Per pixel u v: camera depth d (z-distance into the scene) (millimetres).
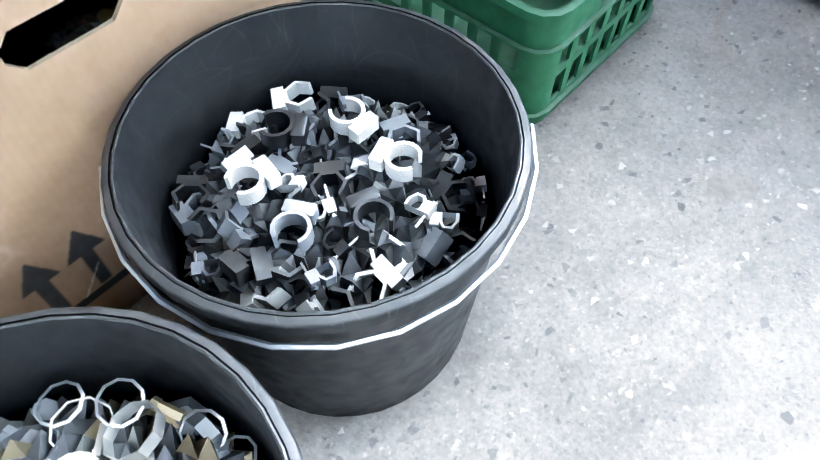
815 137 803
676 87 850
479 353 648
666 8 937
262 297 473
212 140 589
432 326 483
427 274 498
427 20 550
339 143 554
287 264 486
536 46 708
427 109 604
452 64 548
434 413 615
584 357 645
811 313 672
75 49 470
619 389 628
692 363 642
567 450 596
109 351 421
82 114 505
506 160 505
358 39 576
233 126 560
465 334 659
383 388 555
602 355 647
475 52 519
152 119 514
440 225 502
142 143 504
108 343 413
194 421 416
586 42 777
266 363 497
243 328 400
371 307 398
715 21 921
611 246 716
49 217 535
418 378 582
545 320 668
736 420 611
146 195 506
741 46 893
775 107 830
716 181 766
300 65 593
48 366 425
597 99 838
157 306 676
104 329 401
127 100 491
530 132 476
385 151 508
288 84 604
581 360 644
